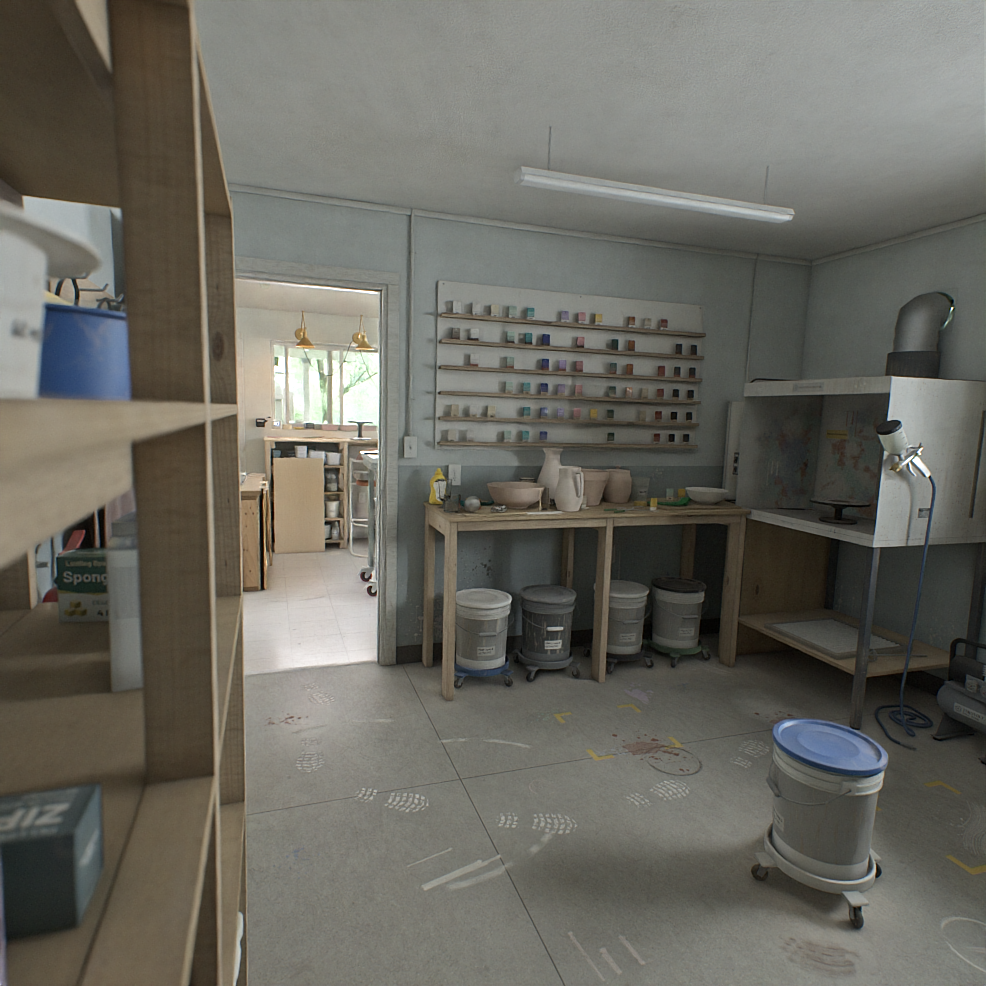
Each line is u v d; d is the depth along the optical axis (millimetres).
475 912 1874
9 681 887
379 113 2290
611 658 3632
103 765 689
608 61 1914
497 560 3777
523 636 3565
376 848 2130
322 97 2189
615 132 2384
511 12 1697
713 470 4184
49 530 382
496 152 2596
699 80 2008
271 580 5329
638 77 1999
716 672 3683
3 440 150
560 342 3707
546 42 1827
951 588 3391
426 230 3395
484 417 3566
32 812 491
